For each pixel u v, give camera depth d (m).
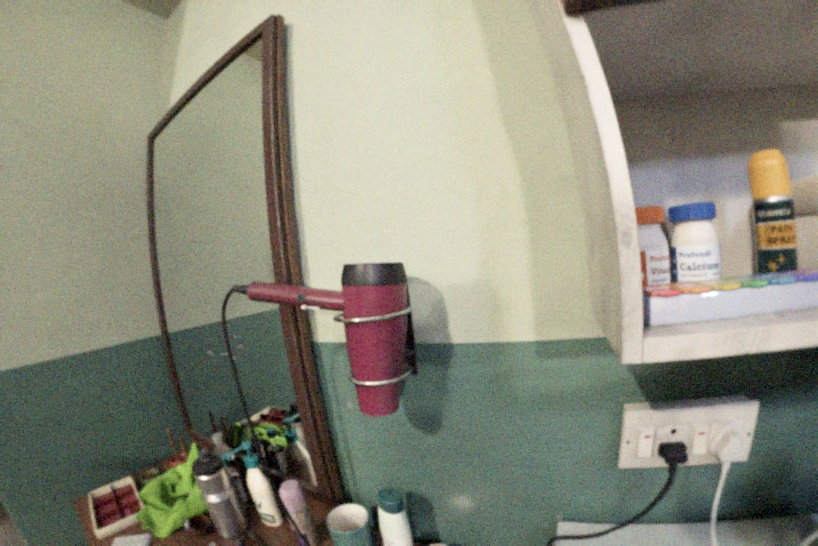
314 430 0.522
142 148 0.809
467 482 0.440
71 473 0.530
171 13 0.790
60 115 0.557
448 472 0.454
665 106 0.255
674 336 0.157
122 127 0.738
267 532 0.520
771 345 0.121
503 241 0.381
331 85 0.474
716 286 0.158
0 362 0.430
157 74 0.821
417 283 0.443
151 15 0.752
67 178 0.600
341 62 0.460
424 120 0.408
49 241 0.563
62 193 0.591
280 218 0.500
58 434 0.527
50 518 0.444
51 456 0.496
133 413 0.737
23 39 0.415
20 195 0.487
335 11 0.453
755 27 0.117
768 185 0.161
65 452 0.532
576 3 0.145
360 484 0.549
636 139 0.280
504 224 0.377
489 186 0.380
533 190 0.355
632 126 0.280
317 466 0.531
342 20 0.449
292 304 0.386
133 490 0.588
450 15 0.364
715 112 0.226
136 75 0.752
